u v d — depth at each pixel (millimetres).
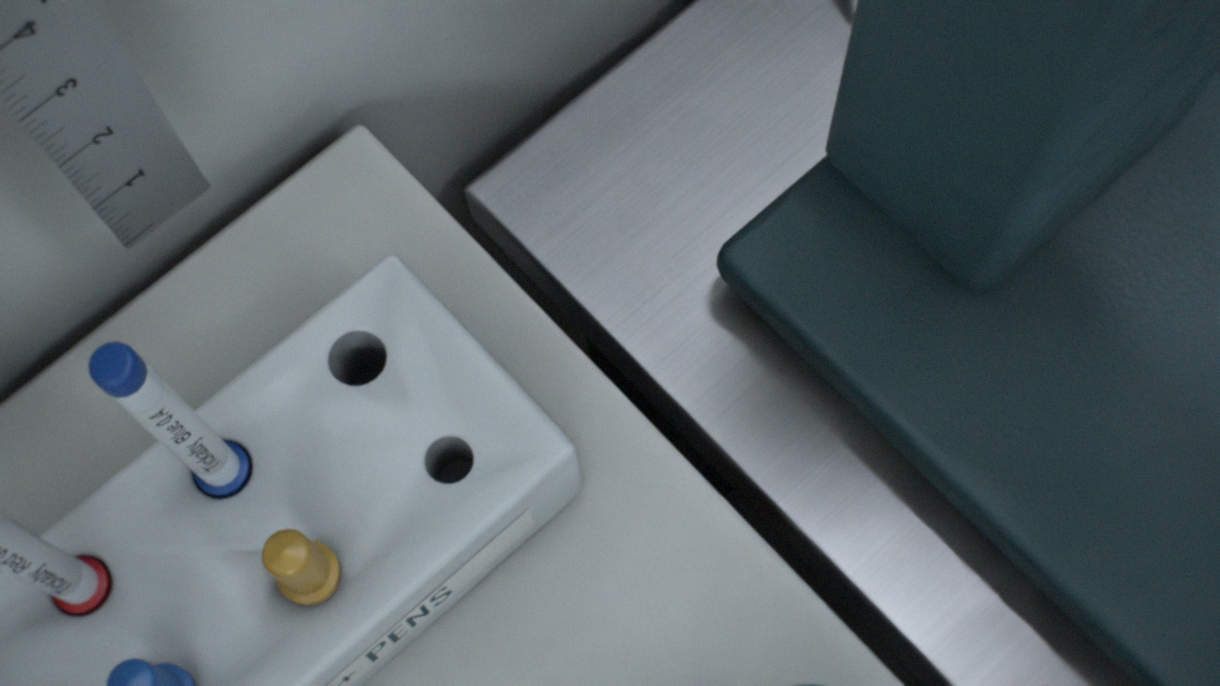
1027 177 474
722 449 591
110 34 368
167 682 399
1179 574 530
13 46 347
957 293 570
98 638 426
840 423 592
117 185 415
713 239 621
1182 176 582
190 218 528
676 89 646
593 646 468
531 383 498
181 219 524
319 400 447
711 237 622
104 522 437
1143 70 440
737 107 642
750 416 595
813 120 638
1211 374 555
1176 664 520
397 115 577
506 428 441
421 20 539
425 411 444
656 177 632
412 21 535
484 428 442
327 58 515
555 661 467
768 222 584
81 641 426
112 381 351
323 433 443
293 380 450
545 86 648
